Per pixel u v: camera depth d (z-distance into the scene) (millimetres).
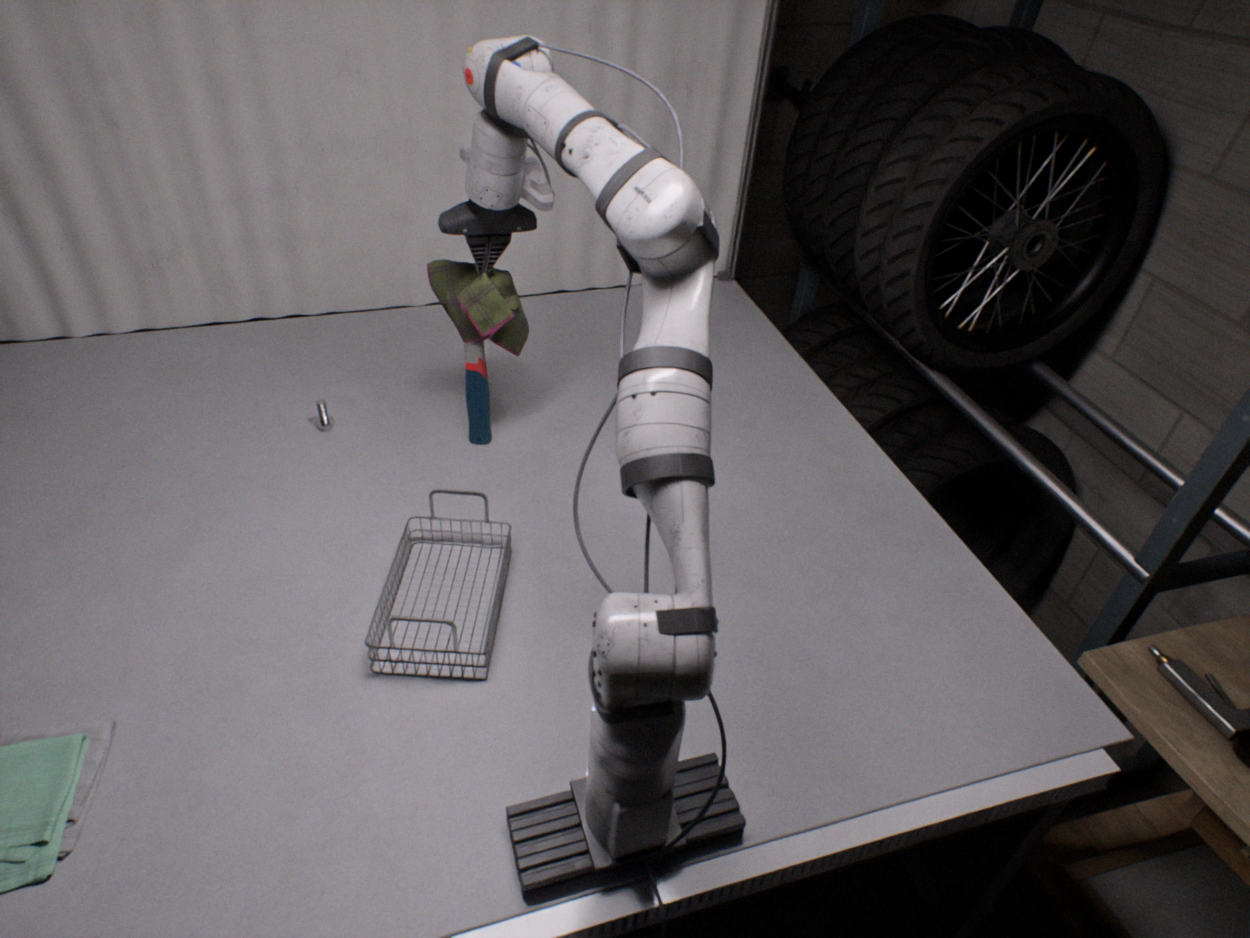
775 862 943
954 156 1501
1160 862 1629
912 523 1380
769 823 974
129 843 921
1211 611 1774
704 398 786
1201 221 1670
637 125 1734
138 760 993
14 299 1590
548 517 1342
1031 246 1672
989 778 1038
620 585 1239
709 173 1844
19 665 1085
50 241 1546
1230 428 1203
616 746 778
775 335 1820
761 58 1698
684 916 1709
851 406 1998
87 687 1064
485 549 1280
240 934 858
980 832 1881
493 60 945
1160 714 1240
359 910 879
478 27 1533
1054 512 2000
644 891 911
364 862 916
